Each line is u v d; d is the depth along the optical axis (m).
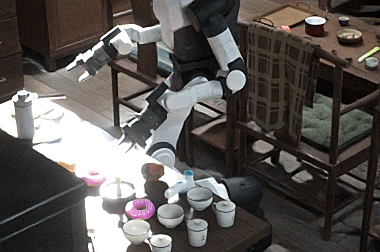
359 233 4.290
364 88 4.815
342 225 4.346
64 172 0.795
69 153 3.489
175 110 3.316
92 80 5.743
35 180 0.783
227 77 3.358
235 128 4.736
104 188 3.234
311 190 4.617
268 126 4.156
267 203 4.511
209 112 5.363
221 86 3.385
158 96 3.320
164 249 2.855
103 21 5.974
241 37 4.154
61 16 5.716
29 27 5.824
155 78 4.802
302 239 4.247
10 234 0.743
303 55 3.880
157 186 3.283
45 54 5.795
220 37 3.328
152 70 4.798
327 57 3.805
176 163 4.850
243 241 2.992
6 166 0.804
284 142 4.205
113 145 3.541
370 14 6.710
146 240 2.993
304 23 5.445
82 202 0.791
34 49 5.874
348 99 5.495
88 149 3.515
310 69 3.947
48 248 0.780
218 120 4.813
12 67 5.352
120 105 5.443
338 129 3.944
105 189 3.228
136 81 5.731
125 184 3.257
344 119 4.329
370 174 3.881
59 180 0.783
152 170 3.264
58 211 0.774
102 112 5.363
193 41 3.498
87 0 5.819
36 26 5.757
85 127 3.666
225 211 3.020
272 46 3.998
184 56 3.536
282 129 4.214
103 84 5.693
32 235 0.761
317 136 4.187
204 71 3.661
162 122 3.337
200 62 3.610
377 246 4.200
